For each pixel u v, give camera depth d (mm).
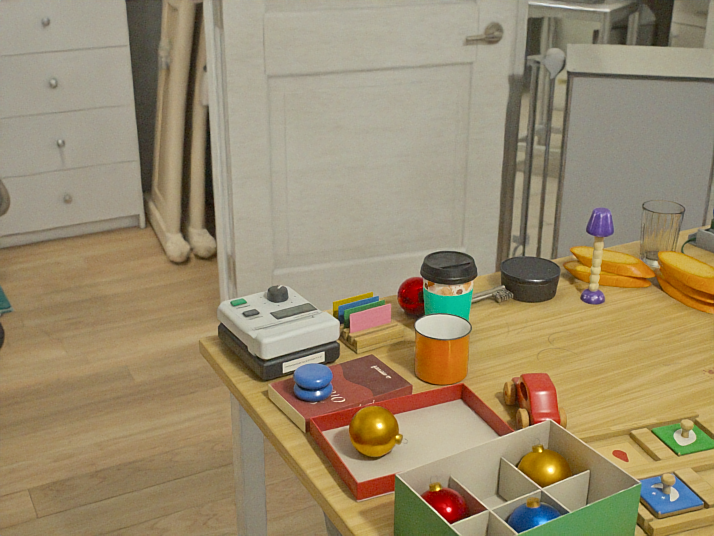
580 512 1024
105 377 2910
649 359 1492
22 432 2637
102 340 3127
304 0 2739
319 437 1259
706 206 2850
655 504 1136
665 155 2820
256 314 1469
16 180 3708
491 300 1684
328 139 2916
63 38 3602
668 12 5040
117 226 4035
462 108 3026
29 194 3750
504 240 3496
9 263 3698
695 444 1251
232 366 1469
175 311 3322
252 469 1604
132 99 3822
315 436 1274
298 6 2743
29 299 3406
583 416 1343
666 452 1236
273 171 2908
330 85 2858
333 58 2822
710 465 1217
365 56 2851
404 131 2985
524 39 3223
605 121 2816
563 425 1290
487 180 3142
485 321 1610
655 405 1370
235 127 2807
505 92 3042
